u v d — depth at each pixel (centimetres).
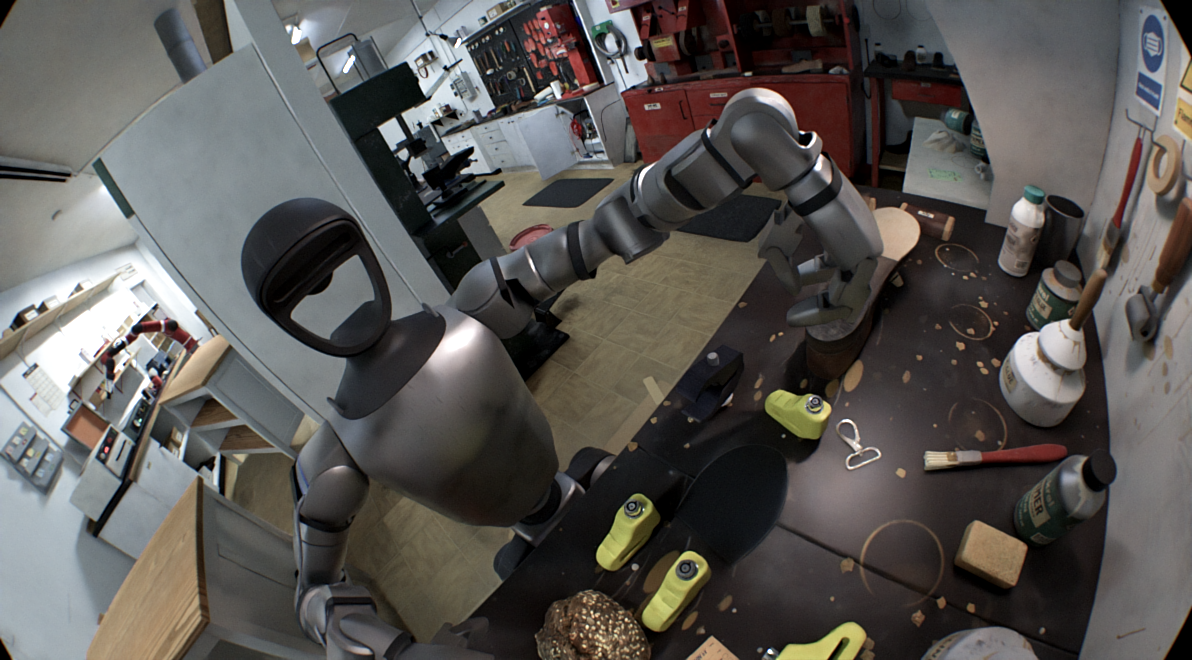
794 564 30.7
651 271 228.0
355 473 33.3
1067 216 29.5
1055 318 28.9
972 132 60.5
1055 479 16.8
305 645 65.3
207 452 241.2
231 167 77.1
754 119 21.3
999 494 24.4
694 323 185.4
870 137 221.2
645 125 288.3
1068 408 22.1
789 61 208.8
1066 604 12.5
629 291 221.3
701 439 44.9
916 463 31.7
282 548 98.5
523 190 429.9
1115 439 17.0
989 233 47.2
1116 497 13.7
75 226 152.7
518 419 44.6
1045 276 29.8
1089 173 26.3
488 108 501.7
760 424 43.3
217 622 46.4
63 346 145.2
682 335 182.5
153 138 56.2
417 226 149.6
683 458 44.0
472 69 455.6
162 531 68.1
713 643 27.9
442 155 645.4
